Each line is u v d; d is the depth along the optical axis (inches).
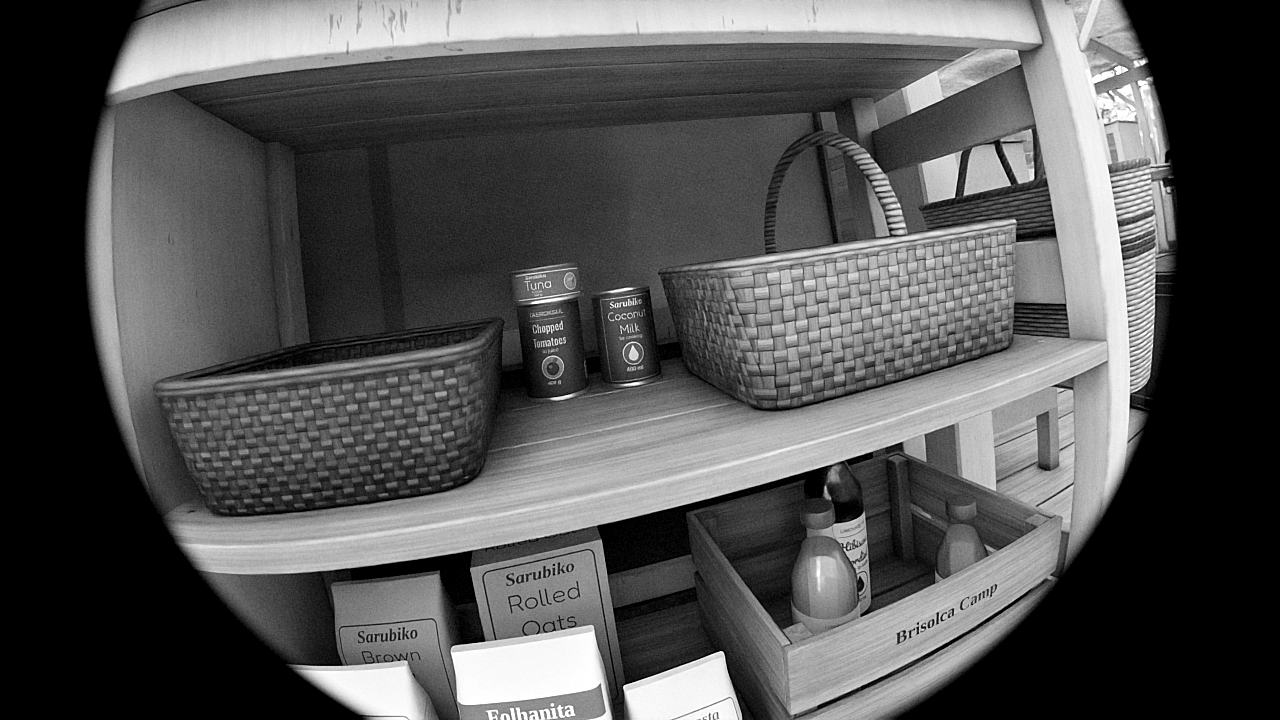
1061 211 16.62
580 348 21.58
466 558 25.87
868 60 22.35
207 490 10.59
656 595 24.44
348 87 17.59
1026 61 17.11
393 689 12.31
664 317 25.92
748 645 16.51
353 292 26.32
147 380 11.94
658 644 22.18
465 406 12.28
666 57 19.44
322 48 11.07
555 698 12.84
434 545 10.19
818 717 13.25
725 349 16.71
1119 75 164.35
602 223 29.08
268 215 21.16
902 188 31.40
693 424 15.11
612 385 21.55
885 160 27.43
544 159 28.85
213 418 10.57
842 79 24.71
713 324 17.29
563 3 12.42
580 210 28.94
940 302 16.16
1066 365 14.44
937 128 23.37
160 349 12.85
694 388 19.44
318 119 20.02
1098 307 15.40
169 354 13.27
